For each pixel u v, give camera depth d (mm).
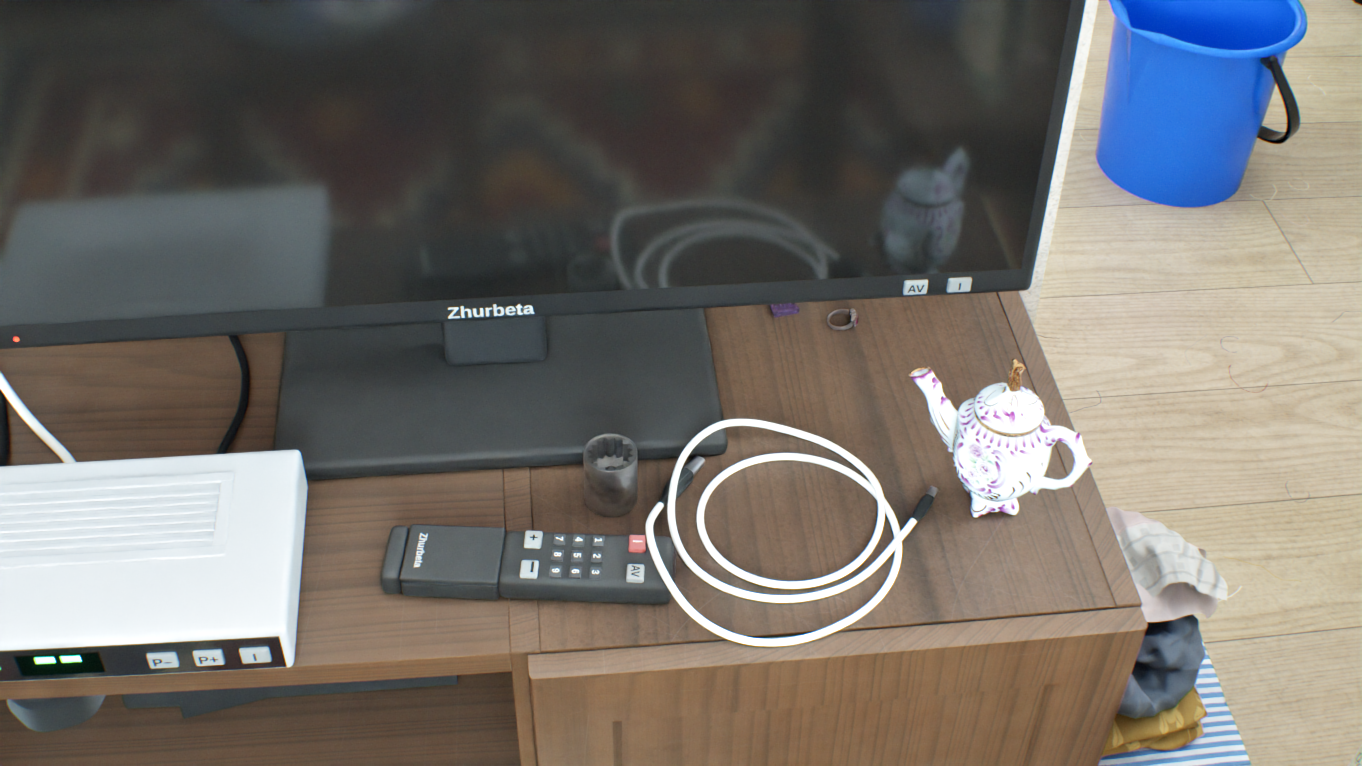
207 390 1117
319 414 1081
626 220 1013
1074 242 2158
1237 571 1730
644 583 972
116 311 1020
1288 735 1569
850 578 999
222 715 1086
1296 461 1856
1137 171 2212
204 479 997
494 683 1111
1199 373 1967
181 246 991
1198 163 2166
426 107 942
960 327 1176
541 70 933
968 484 1015
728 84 952
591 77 940
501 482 1056
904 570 1004
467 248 1015
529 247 1019
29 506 979
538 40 919
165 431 1087
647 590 971
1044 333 2019
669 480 1047
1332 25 2615
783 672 962
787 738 1021
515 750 1070
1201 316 2048
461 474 1061
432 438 1065
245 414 1100
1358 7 2665
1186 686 1505
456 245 1013
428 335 1141
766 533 1026
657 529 1028
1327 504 1805
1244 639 1660
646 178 993
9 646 901
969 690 995
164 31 889
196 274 1007
